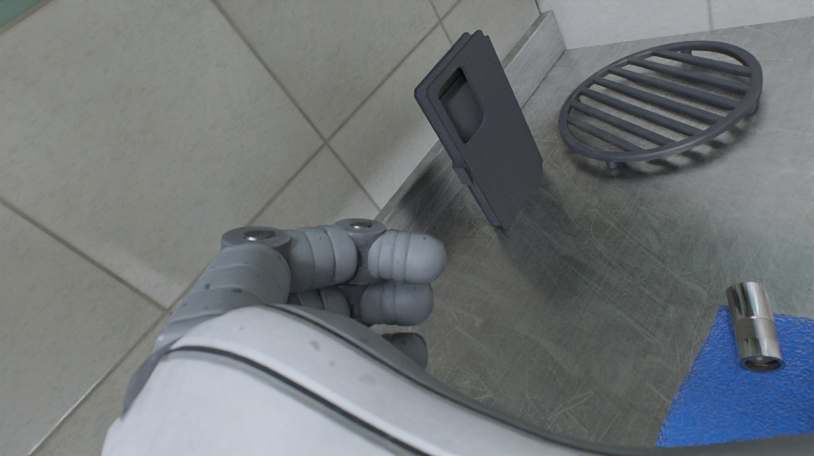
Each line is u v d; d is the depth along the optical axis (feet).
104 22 0.996
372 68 1.482
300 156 1.361
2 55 0.897
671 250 1.124
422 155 1.691
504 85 1.343
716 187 1.179
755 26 1.517
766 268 0.983
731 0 1.548
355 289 0.404
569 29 2.002
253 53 1.224
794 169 1.104
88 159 1.017
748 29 1.525
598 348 1.050
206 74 1.151
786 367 0.843
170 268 1.168
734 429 0.820
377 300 0.406
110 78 1.020
